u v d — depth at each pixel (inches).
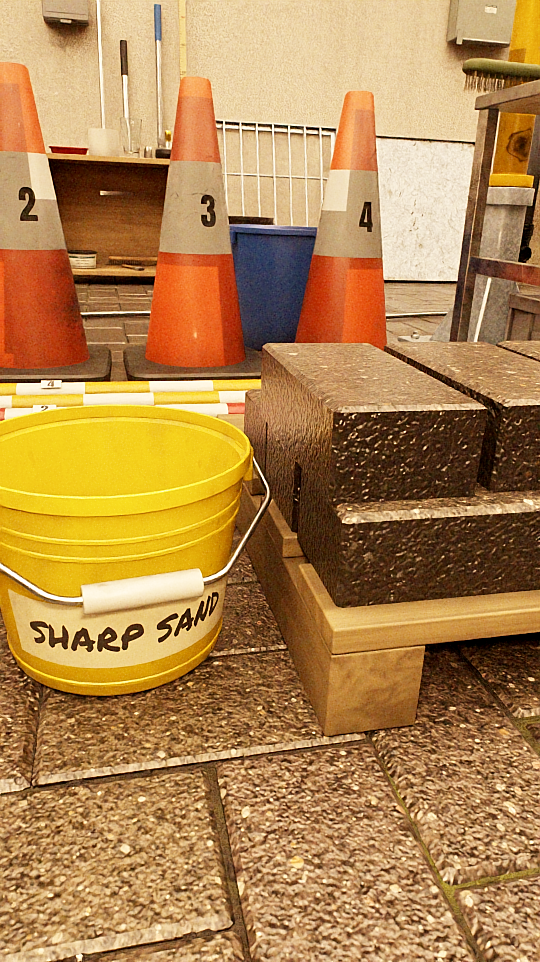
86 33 110.21
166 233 48.21
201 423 21.21
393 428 15.91
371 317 52.02
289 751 16.47
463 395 17.00
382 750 16.52
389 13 119.00
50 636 16.94
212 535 17.15
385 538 16.03
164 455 21.90
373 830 14.27
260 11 114.47
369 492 16.38
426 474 16.55
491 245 60.20
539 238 139.68
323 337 52.18
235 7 113.62
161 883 13.05
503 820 14.66
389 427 15.88
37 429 20.61
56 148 97.36
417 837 14.26
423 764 16.06
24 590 16.60
